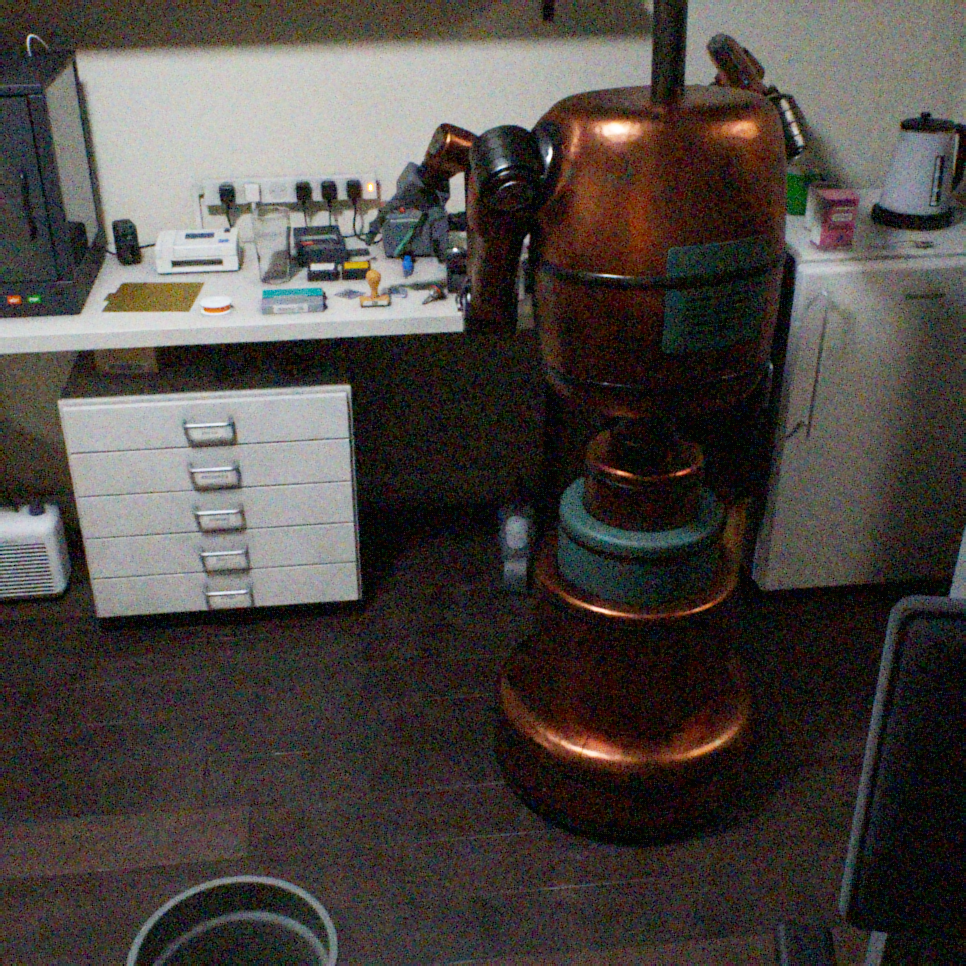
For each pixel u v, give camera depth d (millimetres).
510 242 1939
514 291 2105
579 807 2248
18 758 2491
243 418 2620
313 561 2815
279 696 2662
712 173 1759
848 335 2614
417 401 3247
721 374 1907
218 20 2734
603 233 1799
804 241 2685
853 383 2673
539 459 3374
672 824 2242
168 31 2734
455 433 3306
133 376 2679
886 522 2865
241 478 2690
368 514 3354
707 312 1838
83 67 2751
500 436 3326
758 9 2853
